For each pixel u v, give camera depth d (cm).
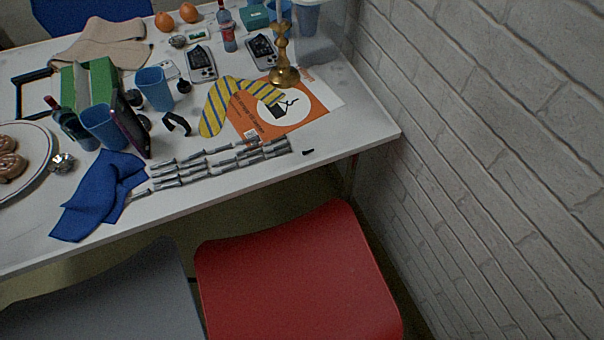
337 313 79.4
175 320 77.1
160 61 89.4
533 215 52.1
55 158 68.9
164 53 91.4
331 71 87.4
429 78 64.9
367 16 78.6
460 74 56.7
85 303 79.9
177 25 99.0
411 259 102.8
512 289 62.7
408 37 66.7
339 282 83.1
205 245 87.4
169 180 68.0
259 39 91.7
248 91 82.2
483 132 56.3
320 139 74.3
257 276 83.9
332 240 88.6
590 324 48.6
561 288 51.6
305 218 93.3
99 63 81.4
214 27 98.5
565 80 40.3
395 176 93.7
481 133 56.8
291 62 89.4
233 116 78.1
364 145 73.7
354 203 137.7
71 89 76.1
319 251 87.5
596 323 47.5
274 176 68.7
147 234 137.4
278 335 76.7
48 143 71.1
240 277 83.2
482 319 76.1
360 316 78.4
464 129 60.5
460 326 87.3
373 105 80.4
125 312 78.9
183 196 65.9
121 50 91.1
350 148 72.9
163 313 78.2
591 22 35.5
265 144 72.3
